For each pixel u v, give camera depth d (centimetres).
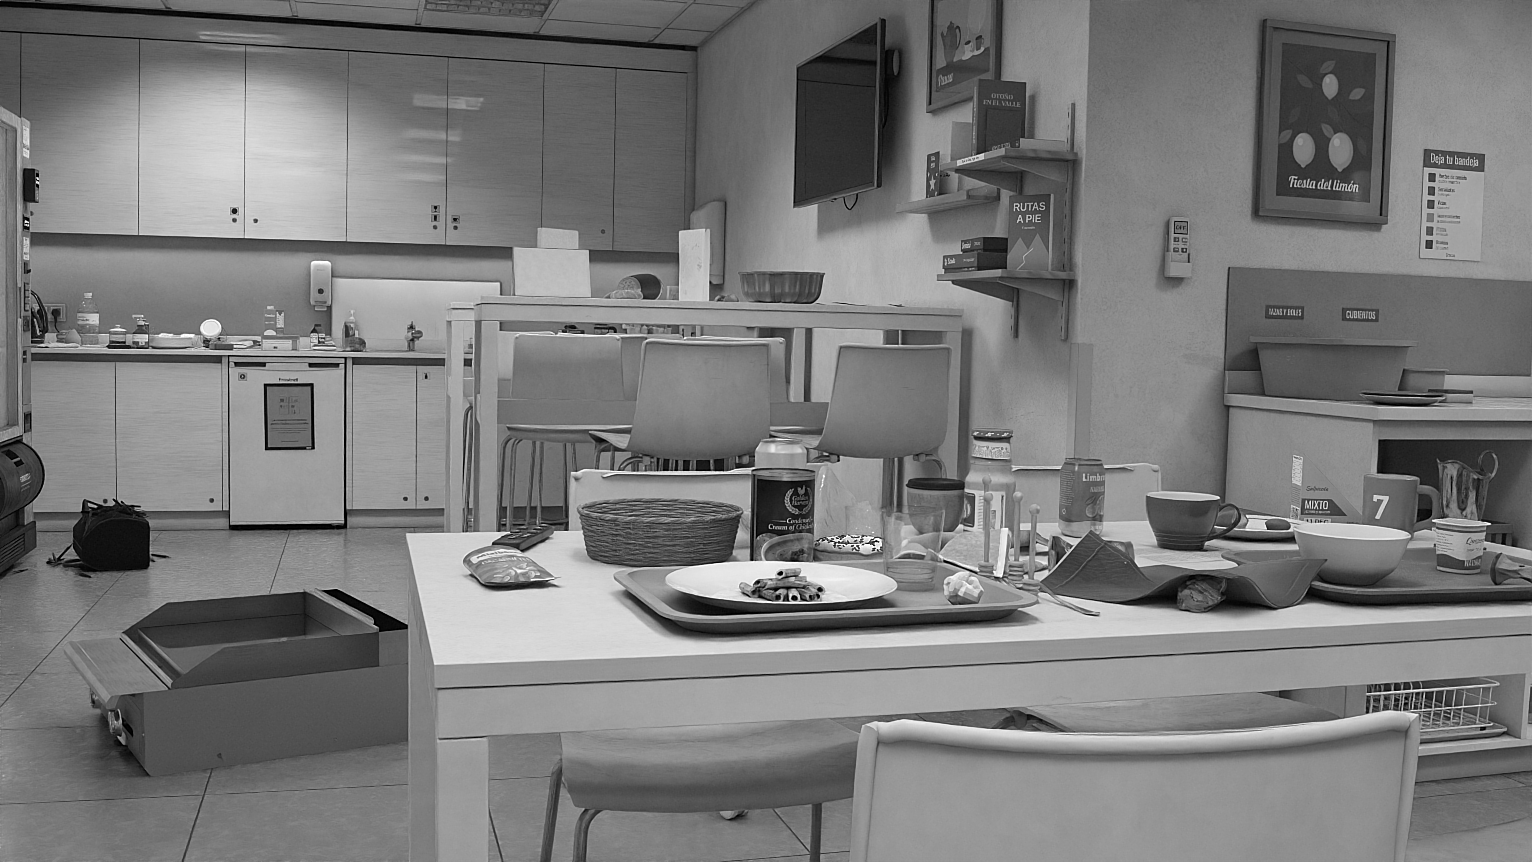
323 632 374.2
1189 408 371.0
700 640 137.0
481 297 386.5
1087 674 142.9
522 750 348.6
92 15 685.3
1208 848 85.9
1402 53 381.2
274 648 333.7
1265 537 211.0
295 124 714.7
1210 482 374.5
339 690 343.1
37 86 680.1
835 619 142.1
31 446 604.2
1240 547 206.0
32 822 286.8
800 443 183.3
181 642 357.5
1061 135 369.2
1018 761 84.1
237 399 690.2
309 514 703.6
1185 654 146.0
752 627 139.7
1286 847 87.0
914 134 467.5
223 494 692.8
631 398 542.8
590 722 129.3
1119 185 360.6
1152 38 360.1
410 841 200.1
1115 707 240.4
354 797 310.1
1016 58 394.4
